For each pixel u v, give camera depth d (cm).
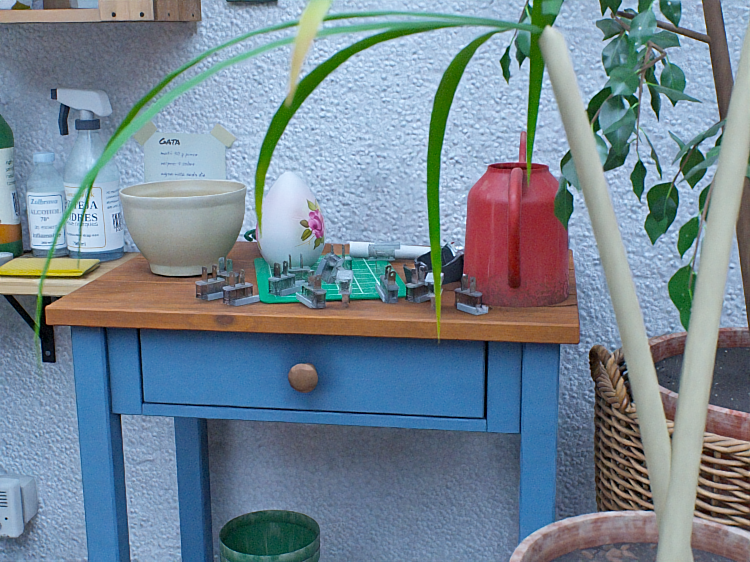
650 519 86.6
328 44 150.8
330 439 164.5
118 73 156.6
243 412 123.7
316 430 164.5
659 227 102.2
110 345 124.5
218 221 132.0
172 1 140.3
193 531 163.5
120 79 156.7
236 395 123.1
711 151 90.8
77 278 144.7
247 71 153.5
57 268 145.8
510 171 118.8
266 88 153.7
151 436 169.3
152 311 119.6
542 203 117.5
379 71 150.5
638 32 90.3
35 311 167.5
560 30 145.3
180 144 157.3
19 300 167.5
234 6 151.7
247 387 122.7
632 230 149.9
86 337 123.6
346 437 164.0
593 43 145.0
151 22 154.2
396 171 153.3
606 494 122.7
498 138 150.1
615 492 121.5
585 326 154.2
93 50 156.5
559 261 120.2
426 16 65.3
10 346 169.6
